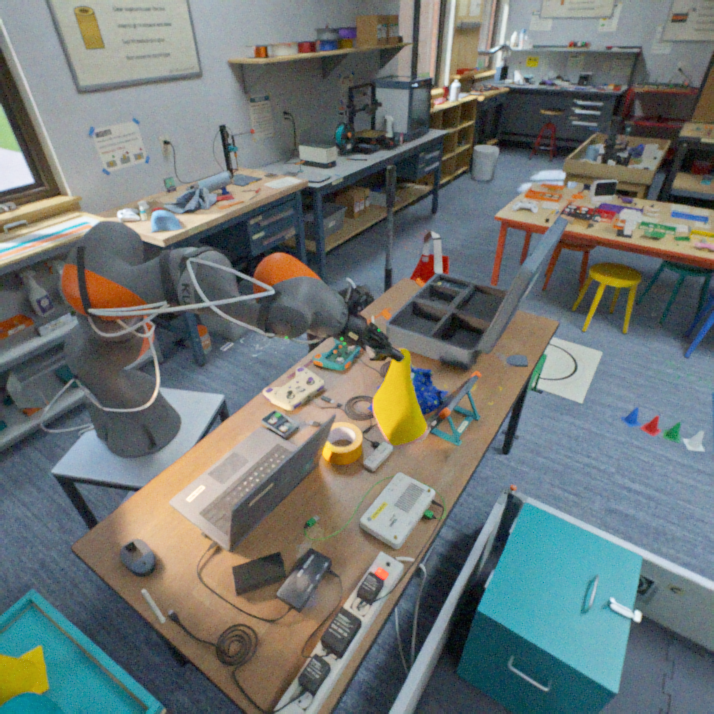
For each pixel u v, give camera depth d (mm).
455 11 5013
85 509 1532
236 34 2901
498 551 1807
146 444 1448
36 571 1791
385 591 932
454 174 5649
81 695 658
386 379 1117
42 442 2336
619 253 3977
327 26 3426
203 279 893
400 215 4795
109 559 1037
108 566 1023
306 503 1146
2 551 1862
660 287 3485
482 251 4051
